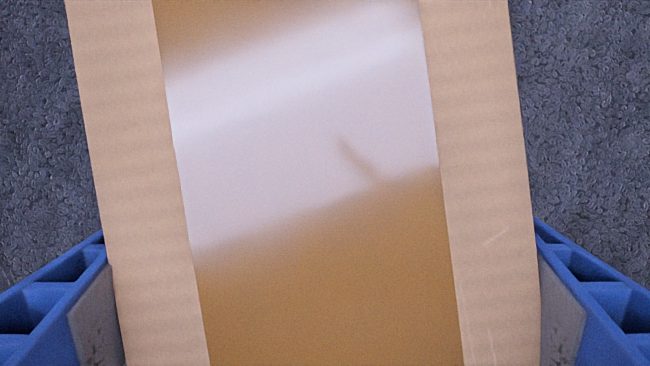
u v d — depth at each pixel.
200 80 0.092
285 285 0.094
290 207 0.093
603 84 0.155
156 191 0.094
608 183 0.157
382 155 0.093
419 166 0.093
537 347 0.097
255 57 0.092
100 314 0.091
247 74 0.092
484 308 0.096
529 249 0.095
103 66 0.093
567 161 0.157
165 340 0.096
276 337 0.095
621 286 0.087
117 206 0.095
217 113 0.092
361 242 0.094
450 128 0.094
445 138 0.094
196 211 0.093
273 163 0.093
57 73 0.155
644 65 0.155
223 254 0.094
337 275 0.094
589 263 0.095
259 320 0.095
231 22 0.091
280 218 0.094
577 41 0.154
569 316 0.085
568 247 0.100
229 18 0.091
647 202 0.158
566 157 0.157
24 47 0.155
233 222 0.094
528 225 0.095
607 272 0.091
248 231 0.094
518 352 0.097
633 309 0.086
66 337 0.080
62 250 0.159
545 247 0.100
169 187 0.094
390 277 0.094
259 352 0.095
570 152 0.157
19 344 0.072
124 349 0.097
